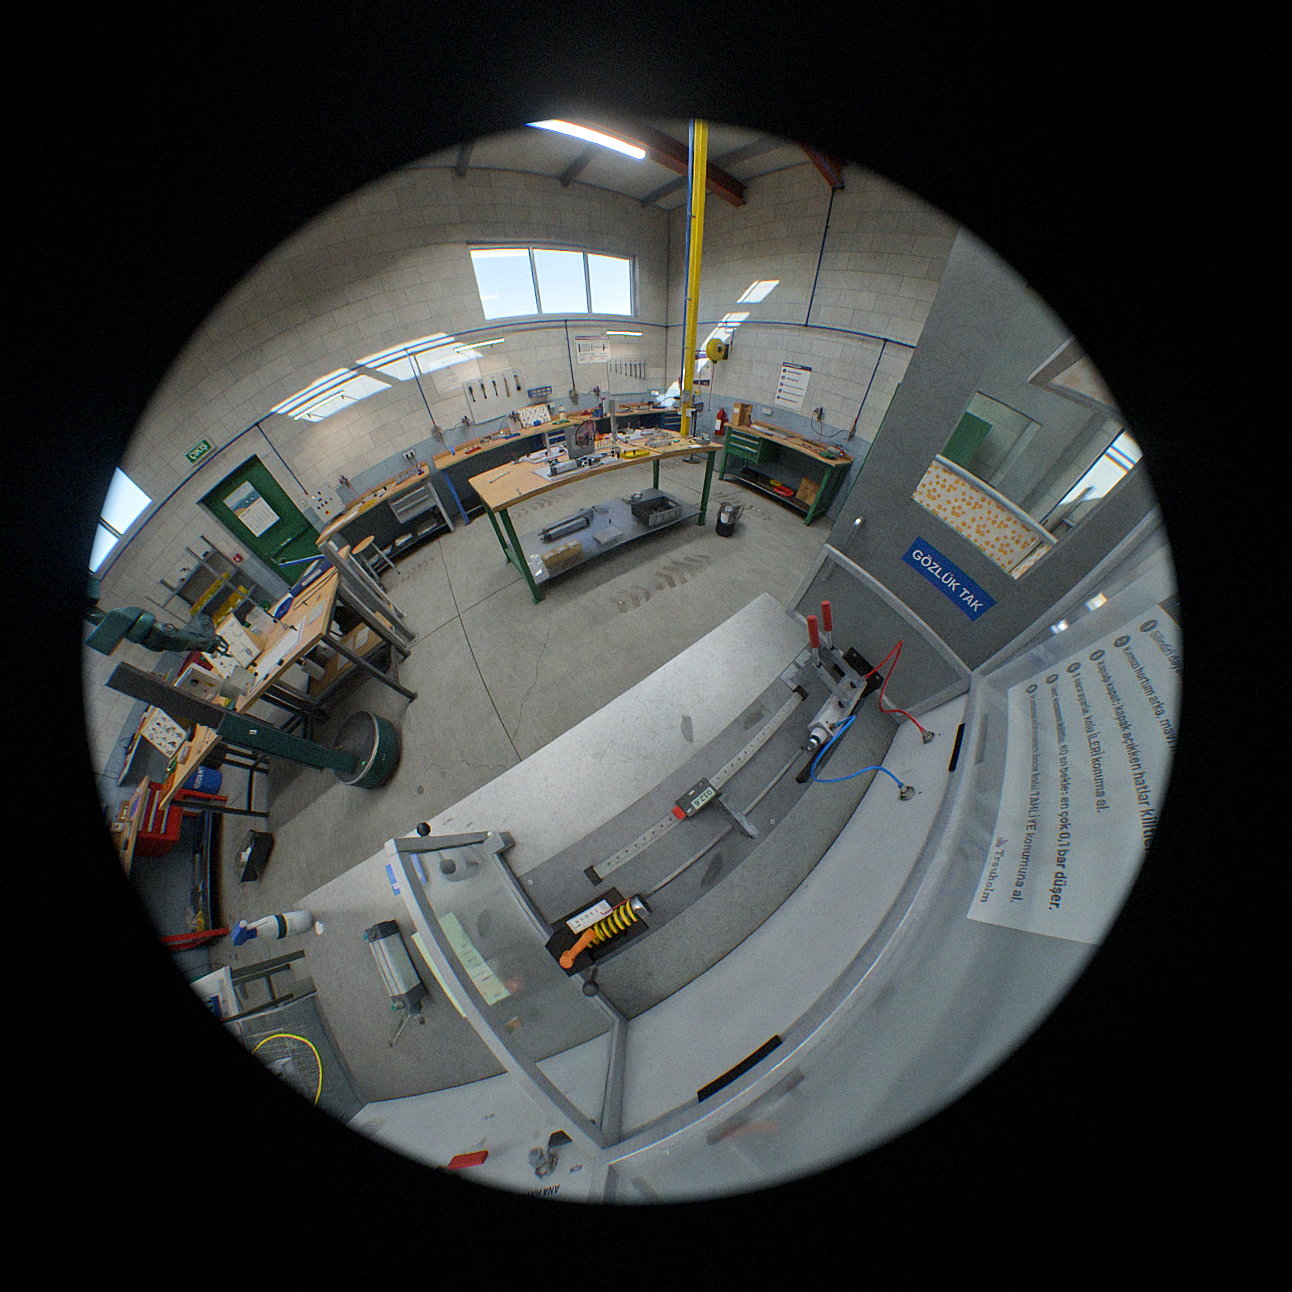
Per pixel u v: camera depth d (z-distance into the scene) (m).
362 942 0.238
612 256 1.209
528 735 1.428
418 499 2.174
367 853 0.955
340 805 1.087
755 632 0.664
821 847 0.382
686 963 0.288
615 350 2.394
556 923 0.320
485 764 1.331
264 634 0.849
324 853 0.882
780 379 1.982
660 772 0.493
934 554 0.422
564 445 1.705
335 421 1.216
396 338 1.013
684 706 0.565
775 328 1.504
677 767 0.497
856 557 0.641
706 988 0.233
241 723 0.429
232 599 1.163
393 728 1.346
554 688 1.584
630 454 1.537
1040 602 0.212
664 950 0.306
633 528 2.190
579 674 1.630
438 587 2.180
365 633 1.632
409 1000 0.171
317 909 0.246
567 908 0.343
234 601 1.190
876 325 0.823
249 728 0.462
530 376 2.210
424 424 1.936
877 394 1.324
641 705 0.569
